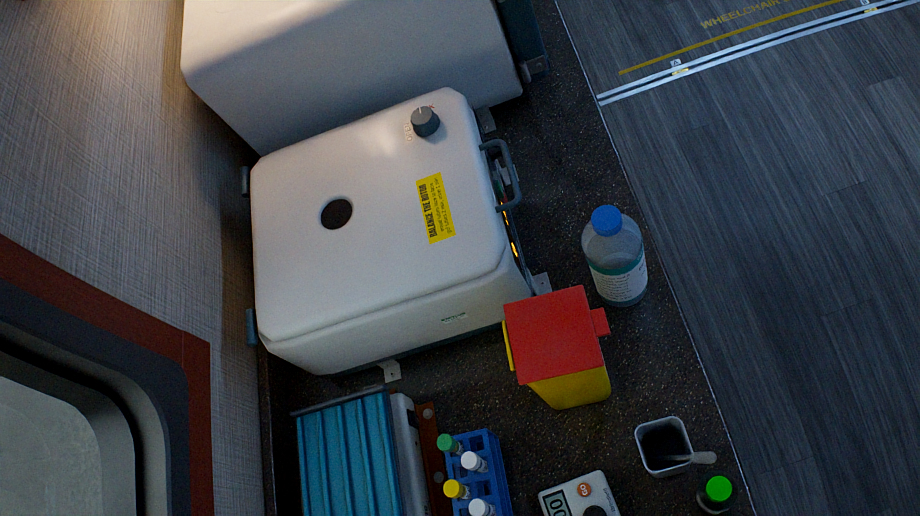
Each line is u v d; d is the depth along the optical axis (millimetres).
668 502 780
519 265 844
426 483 868
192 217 947
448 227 805
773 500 1502
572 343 711
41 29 726
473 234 789
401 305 812
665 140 2007
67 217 698
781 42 2023
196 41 927
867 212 1714
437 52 960
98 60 835
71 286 666
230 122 1003
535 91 1110
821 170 1808
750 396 1623
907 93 1808
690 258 1824
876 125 1805
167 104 977
